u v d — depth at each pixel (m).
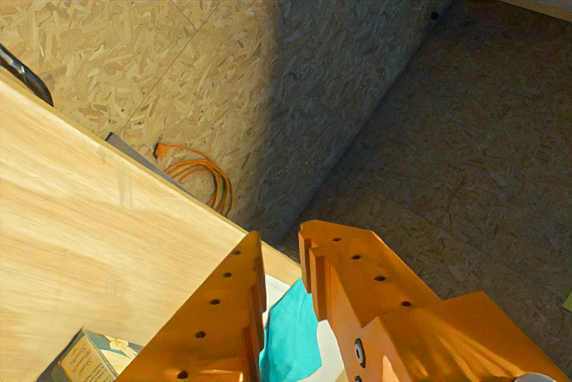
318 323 0.534
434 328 0.061
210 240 0.311
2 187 0.187
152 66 1.222
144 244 0.267
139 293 0.284
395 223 1.983
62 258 0.228
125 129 1.256
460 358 0.056
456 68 2.135
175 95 1.326
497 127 1.955
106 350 0.257
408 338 0.060
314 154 2.028
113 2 1.056
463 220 1.872
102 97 1.158
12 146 0.182
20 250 0.208
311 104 1.834
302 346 0.466
